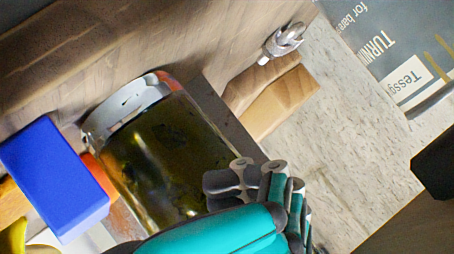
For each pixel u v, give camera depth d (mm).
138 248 189
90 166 434
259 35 509
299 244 208
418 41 374
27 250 501
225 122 479
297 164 900
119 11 306
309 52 683
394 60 384
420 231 184
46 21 299
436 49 372
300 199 230
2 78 289
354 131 708
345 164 776
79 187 306
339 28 405
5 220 408
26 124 310
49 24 299
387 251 190
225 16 386
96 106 367
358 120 686
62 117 340
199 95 481
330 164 811
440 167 184
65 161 308
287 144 885
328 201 889
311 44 670
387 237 207
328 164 816
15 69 291
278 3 454
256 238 196
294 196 230
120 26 304
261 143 965
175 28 338
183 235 190
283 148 906
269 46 535
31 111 298
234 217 196
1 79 289
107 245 905
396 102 405
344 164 778
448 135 189
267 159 475
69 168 308
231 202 250
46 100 299
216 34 410
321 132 777
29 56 293
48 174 305
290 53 613
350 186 802
